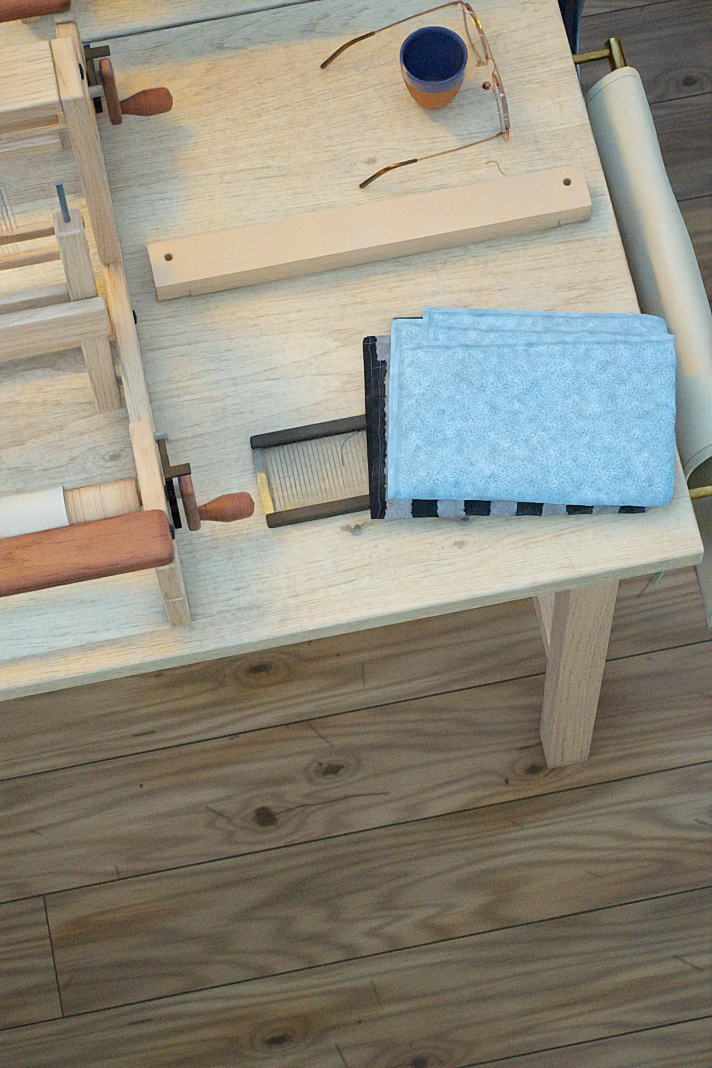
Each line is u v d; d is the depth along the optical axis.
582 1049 2.852
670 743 2.974
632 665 3.009
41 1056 2.863
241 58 2.475
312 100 2.456
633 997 2.871
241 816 2.955
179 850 2.943
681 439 2.410
